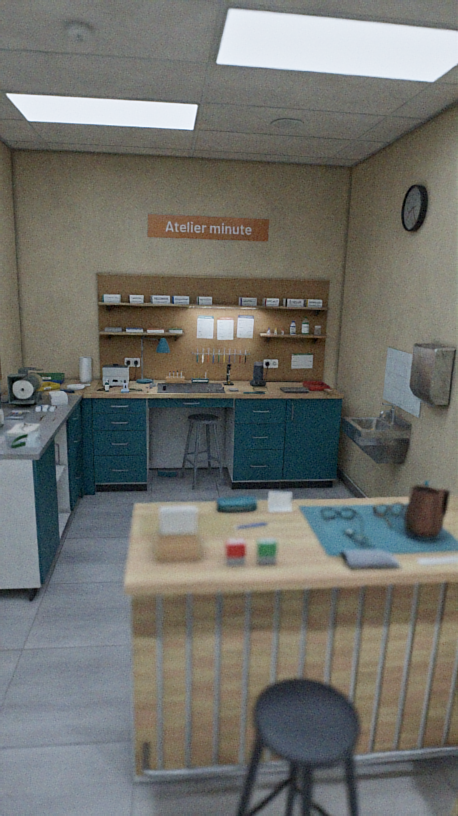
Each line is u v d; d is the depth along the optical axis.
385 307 4.057
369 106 3.159
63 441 3.809
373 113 3.285
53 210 4.562
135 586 1.532
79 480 4.282
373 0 1.971
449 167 3.124
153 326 4.877
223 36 2.295
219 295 4.881
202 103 3.191
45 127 3.783
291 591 1.779
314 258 4.918
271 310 4.969
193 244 4.764
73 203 4.568
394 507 2.114
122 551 3.610
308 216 4.823
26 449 2.871
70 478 3.900
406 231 3.695
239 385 4.850
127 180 4.575
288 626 1.810
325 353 5.143
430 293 3.364
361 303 4.555
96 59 2.586
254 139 3.975
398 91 2.897
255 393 4.510
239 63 2.584
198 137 3.963
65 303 4.754
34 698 2.308
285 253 4.877
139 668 1.781
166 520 1.608
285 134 3.817
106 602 3.029
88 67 2.687
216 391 4.533
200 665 1.806
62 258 4.662
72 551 3.588
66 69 2.717
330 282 4.988
